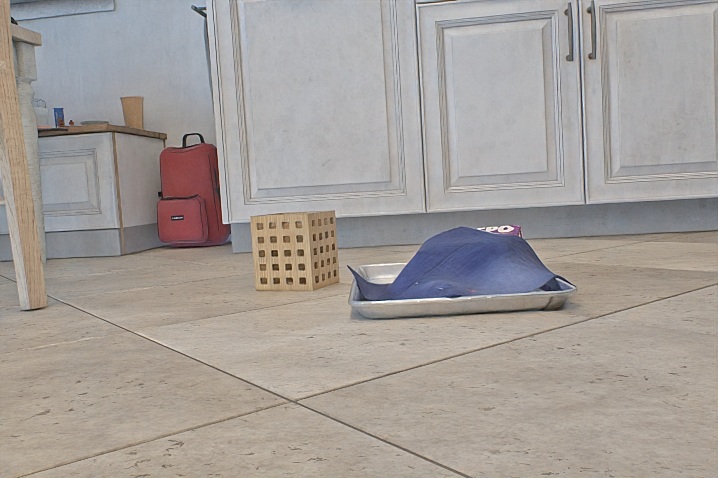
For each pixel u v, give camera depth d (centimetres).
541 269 108.3
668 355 67.0
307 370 69.5
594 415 51.6
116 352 83.3
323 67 200.3
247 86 204.9
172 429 54.2
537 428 49.6
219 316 104.0
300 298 116.9
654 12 186.3
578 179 192.5
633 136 189.1
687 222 196.0
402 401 57.7
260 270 128.8
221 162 207.3
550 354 70.1
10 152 120.1
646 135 188.6
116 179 234.2
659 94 187.2
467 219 205.2
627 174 191.2
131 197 244.3
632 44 187.1
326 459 46.2
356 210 202.7
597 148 191.0
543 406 54.3
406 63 196.9
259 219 127.7
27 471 47.3
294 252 125.5
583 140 191.4
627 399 54.7
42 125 261.9
